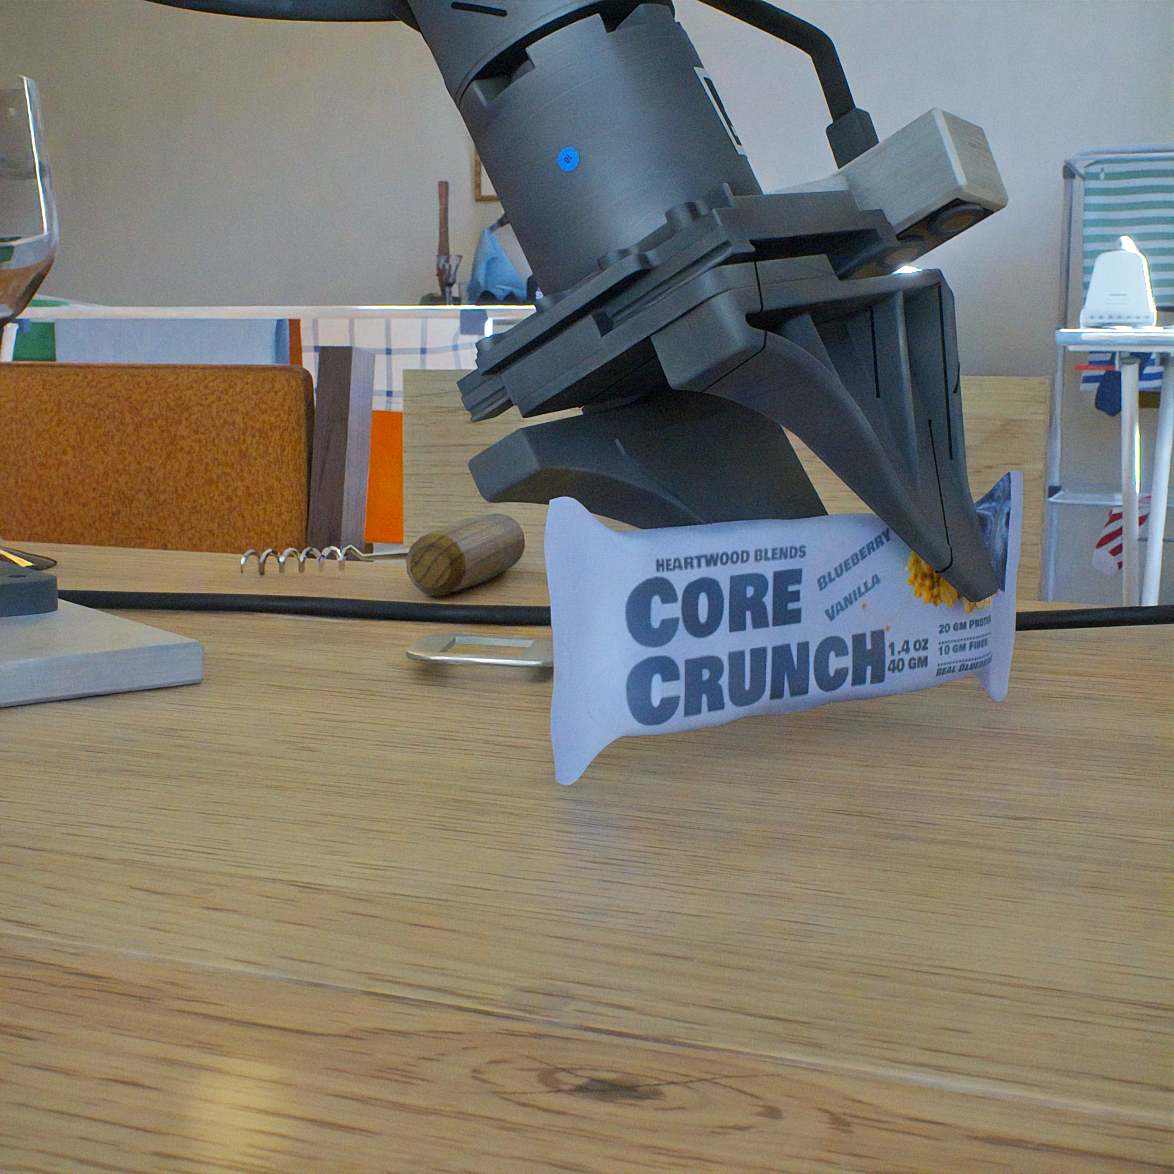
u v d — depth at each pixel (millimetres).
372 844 322
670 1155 199
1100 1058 227
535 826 335
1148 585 2827
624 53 380
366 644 542
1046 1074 222
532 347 375
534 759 390
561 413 1055
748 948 268
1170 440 2963
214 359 2556
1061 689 478
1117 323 2700
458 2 387
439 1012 241
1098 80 4598
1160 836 332
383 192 5408
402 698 459
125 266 5791
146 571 712
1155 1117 211
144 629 492
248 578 693
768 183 4958
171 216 5701
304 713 439
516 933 274
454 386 1074
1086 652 537
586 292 357
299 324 2642
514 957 263
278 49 5480
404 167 5371
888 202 451
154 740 406
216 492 1189
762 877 304
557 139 380
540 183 385
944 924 280
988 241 4754
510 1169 195
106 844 321
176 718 430
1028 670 507
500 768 382
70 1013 240
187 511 1197
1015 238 4726
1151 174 3962
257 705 448
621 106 378
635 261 350
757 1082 219
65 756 390
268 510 1179
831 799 358
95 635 481
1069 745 410
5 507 1251
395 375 2456
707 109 388
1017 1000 247
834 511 997
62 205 5853
